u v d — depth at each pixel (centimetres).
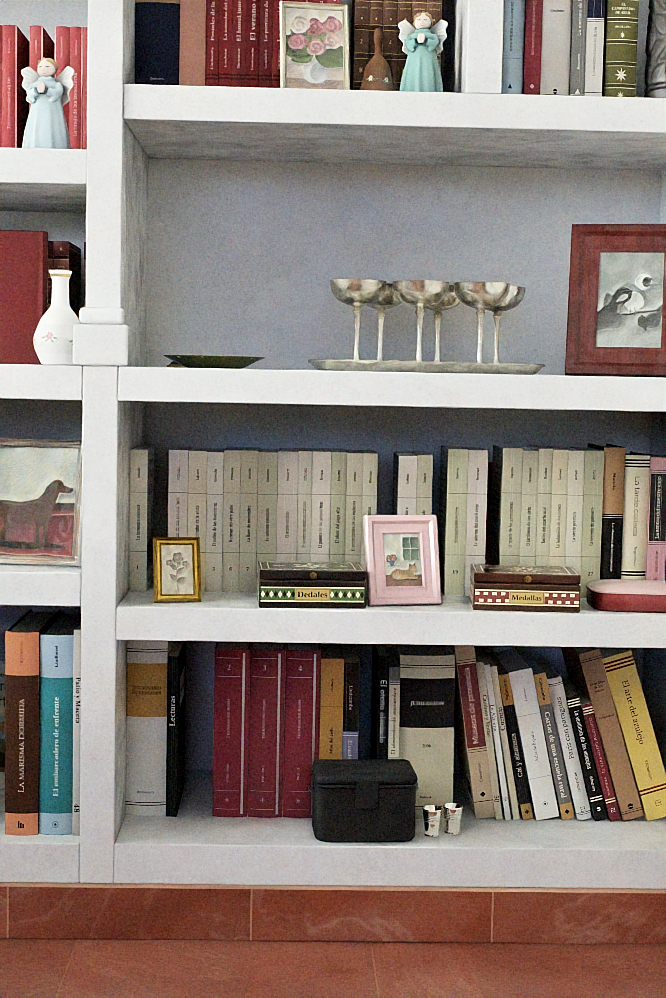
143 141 214.4
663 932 202.6
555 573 201.5
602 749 214.4
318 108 196.4
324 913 201.0
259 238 232.7
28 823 203.2
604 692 213.9
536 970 193.0
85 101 206.9
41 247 207.0
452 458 212.8
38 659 201.8
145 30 208.1
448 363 202.5
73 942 199.3
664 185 231.3
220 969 191.2
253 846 201.2
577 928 202.2
